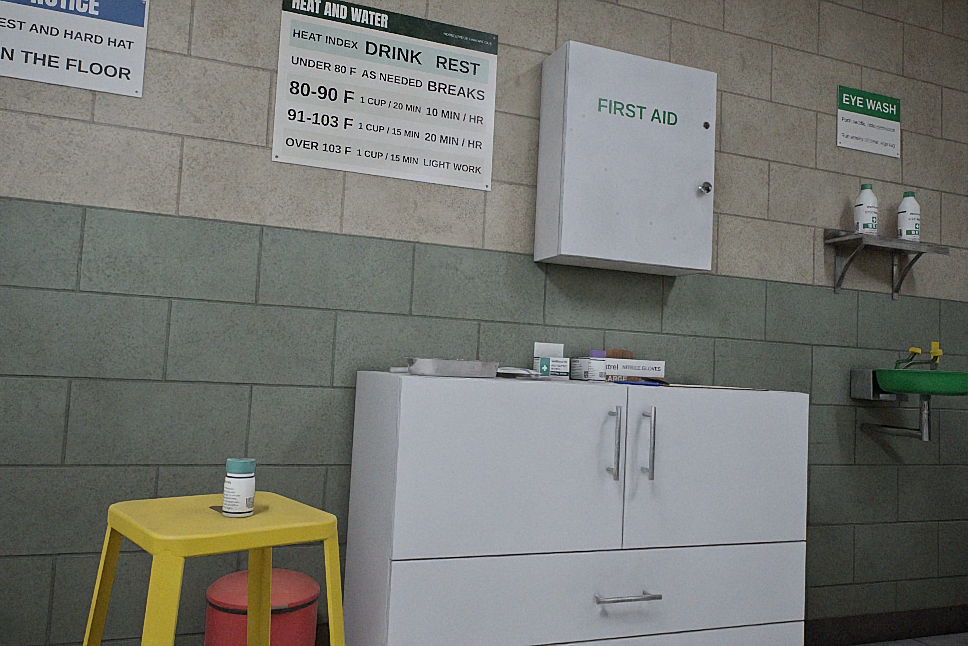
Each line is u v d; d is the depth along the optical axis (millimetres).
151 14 1834
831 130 2609
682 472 1792
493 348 2119
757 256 2469
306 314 1936
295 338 1923
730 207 2438
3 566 1673
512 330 2142
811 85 2586
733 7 2479
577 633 1674
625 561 1725
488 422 1619
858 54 2671
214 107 1877
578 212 2040
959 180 2828
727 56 2461
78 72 1768
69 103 1761
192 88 1861
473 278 2106
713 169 2209
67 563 1718
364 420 1850
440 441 1579
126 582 1760
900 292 2693
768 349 2469
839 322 2584
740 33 2485
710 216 2197
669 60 2378
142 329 1796
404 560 1546
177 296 1827
